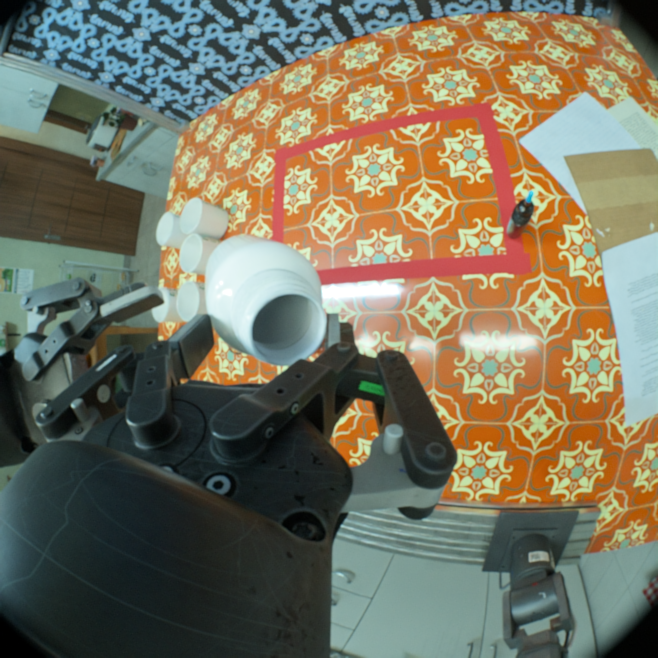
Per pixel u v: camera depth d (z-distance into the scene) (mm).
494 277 374
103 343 1598
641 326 248
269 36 459
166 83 557
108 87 490
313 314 152
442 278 413
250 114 623
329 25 432
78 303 146
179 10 322
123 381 109
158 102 628
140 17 302
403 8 361
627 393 259
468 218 390
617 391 269
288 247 162
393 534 397
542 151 319
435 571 938
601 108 241
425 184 421
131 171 1471
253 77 604
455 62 372
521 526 292
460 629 570
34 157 1441
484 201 376
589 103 253
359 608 771
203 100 669
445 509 363
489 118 358
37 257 1775
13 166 1254
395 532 396
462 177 391
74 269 2156
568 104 278
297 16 401
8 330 1534
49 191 1663
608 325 282
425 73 405
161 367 89
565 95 277
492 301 376
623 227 257
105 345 1611
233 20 391
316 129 523
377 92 456
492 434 369
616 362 273
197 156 725
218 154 674
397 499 62
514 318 360
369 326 470
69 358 125
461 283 399
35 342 118
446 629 588
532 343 345
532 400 342
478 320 386
